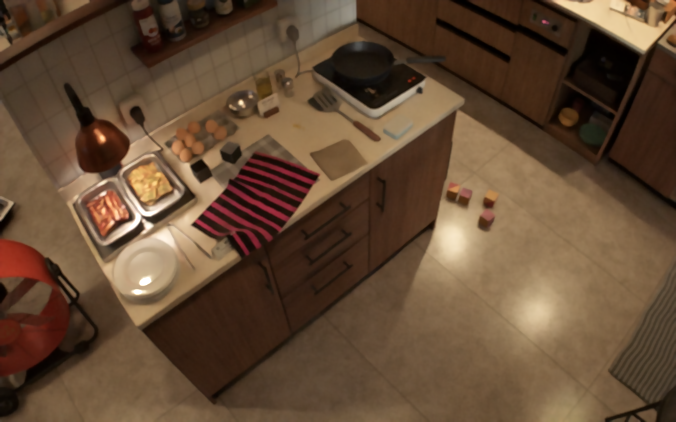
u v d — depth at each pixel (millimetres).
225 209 1491
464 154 2813
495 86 3009
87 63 1319
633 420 1792
